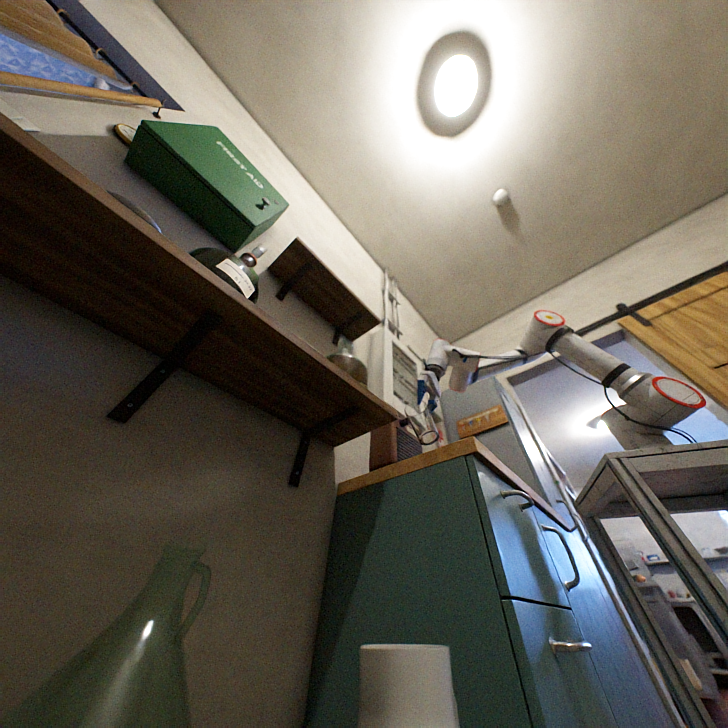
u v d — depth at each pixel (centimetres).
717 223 189.7
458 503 51.8
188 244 78.2
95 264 42.1
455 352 91.3
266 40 148.4
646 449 61.6
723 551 421.5
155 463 47.7
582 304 222.3
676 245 199.8
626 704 56.5
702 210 203.3
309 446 77.3
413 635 43.5
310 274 104.0
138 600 38.6
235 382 62.2
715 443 58.6
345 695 44.6
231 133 136.0
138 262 41.8
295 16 142.6
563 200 202.7
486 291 257.6
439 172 190.8
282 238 124.7
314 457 76.7
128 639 36.3
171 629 39.7
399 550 53.8
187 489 49.5
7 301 42.9
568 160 185.5
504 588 39.8
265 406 68.8
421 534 52.9
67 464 39.5
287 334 53.3
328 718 44.2
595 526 80.4
